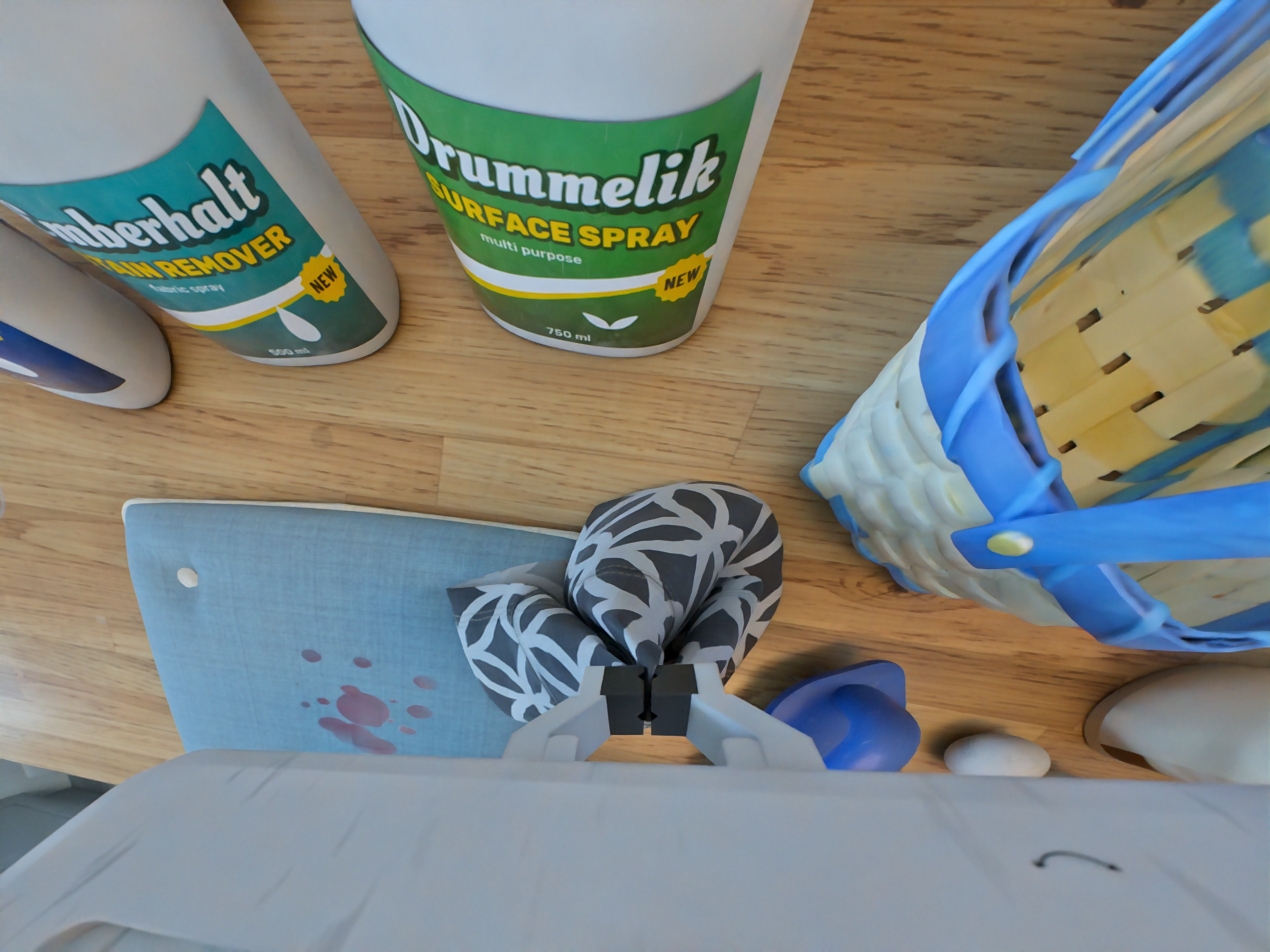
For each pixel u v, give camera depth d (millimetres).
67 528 272
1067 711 217
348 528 212
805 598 214
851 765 169
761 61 85
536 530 209
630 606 112
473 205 122
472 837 52
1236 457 141
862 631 217
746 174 110
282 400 215
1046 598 123
